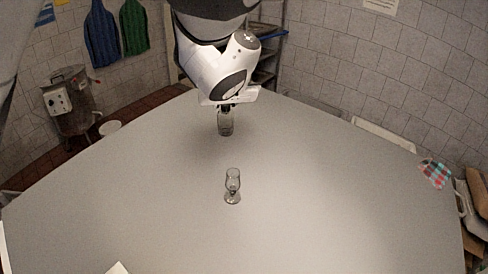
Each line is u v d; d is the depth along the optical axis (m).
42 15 1.280
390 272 0.393
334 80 1.626
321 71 1.660
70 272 0.357
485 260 0.758
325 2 1.349
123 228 0.472
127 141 0.735
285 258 0.443
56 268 0.354
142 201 0.542
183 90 2.973
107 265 0.393
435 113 1.178
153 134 0.774
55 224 0.442
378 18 1.169
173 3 0.094
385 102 1.426
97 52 1.936
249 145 0.749
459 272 0.342
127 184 0.582
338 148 0.758
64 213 0.474
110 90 2.318
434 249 0.416
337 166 0.683
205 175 0.631
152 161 0.664
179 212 0.526
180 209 0.534
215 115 0.891
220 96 0.462
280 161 0.692
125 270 0.377
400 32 1.115
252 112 0.923
